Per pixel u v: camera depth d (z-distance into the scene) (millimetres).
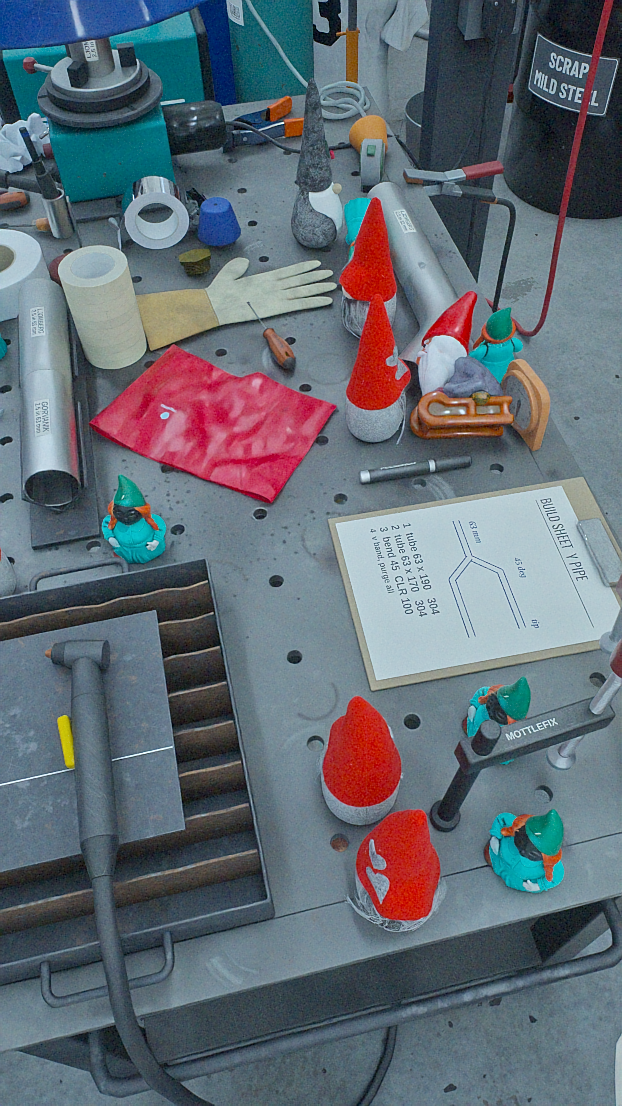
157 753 739
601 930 1130
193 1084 1398
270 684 858
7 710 768
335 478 1021
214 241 1268
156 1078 676
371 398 987
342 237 1317
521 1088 1382
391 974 1288
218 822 730
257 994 1277
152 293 1229
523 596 907
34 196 1410
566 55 2478
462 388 986
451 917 722
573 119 2593
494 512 977
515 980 794
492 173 1412
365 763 671
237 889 736
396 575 928
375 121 1410
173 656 801
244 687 857
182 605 875
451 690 849
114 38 1633
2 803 716
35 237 1339
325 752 752
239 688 856
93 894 653
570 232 2794
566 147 2667
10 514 1001
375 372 961
